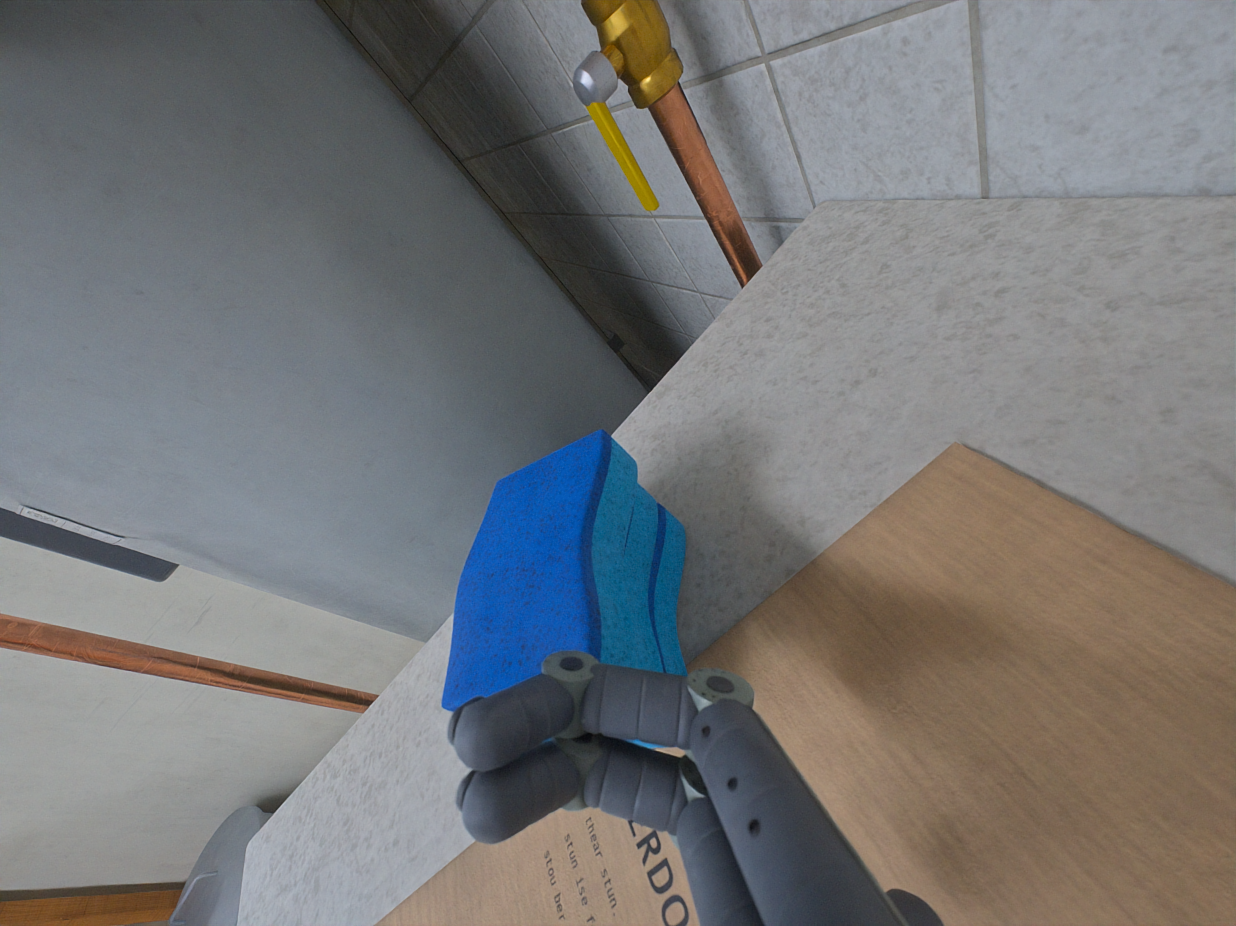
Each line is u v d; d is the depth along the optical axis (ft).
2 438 0.982
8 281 0.842
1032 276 0.656
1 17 0.757
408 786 0.856
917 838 0.430
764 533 0.696
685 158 0.975
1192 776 0.361
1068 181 0.685
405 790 0.855
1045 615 0.457
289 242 1.052
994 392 0.606
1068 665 0.430
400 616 1.740
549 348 1.645
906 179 0.863
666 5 0.932
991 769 0.425
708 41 0.929
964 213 0.780
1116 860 0.361
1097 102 0.595
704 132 1.140
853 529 0.607
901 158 0.838
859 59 0.757
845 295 0.843
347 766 0.987
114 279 0.905
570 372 1.719
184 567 3.099
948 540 0.538
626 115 1.306
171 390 1.020
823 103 0.861
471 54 1.661
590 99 0.847
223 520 1.242
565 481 0.601
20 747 3.107
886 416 0.677
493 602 0.554
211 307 0.995
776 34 0.819
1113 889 0.356
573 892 0.581
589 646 0.435
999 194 0.768
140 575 1.691
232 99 0.972
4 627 1.103
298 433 1.171
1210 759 0.360
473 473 1.464
